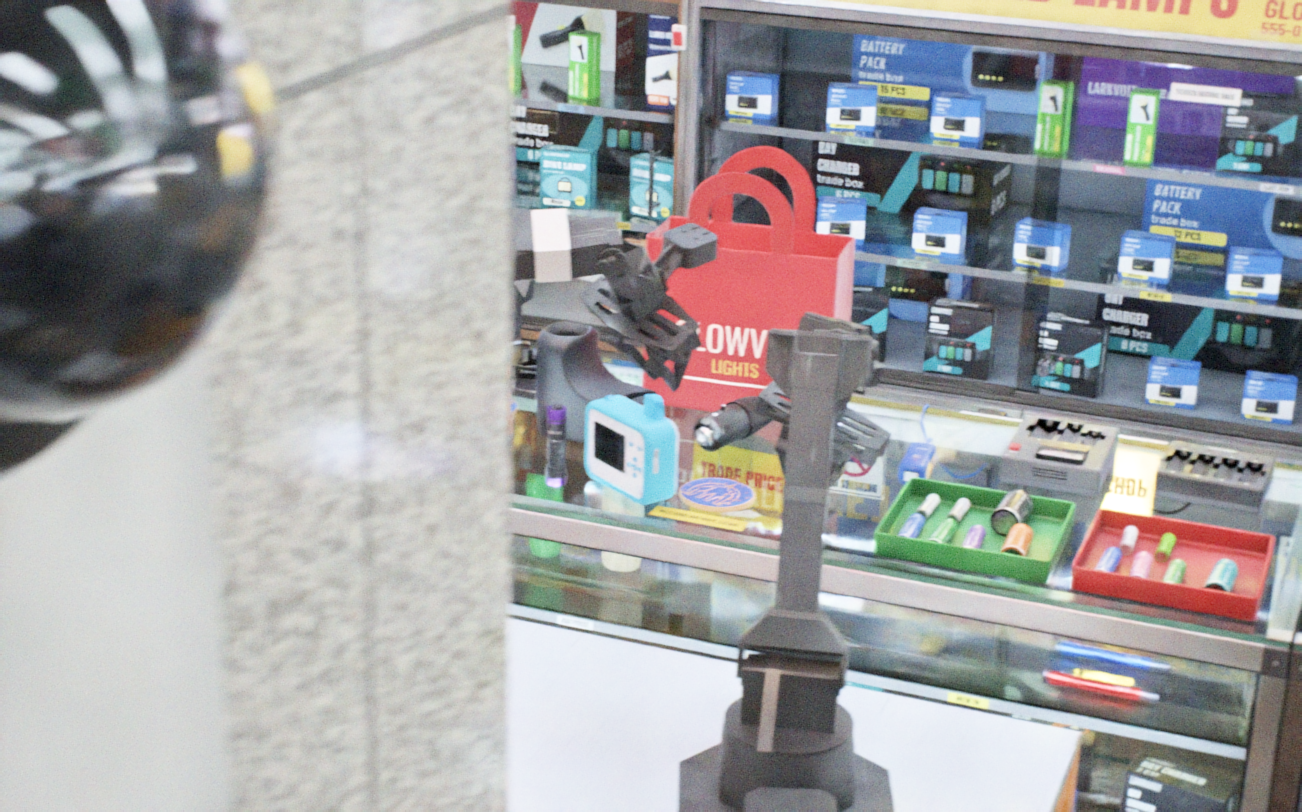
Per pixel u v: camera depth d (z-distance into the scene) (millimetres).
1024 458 2506
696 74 3792
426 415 629
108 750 461
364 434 593
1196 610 2210
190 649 487
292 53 526
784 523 1982
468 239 639
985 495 2435
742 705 2002
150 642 470
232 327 518
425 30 591
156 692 476
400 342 606
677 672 2275
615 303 2205
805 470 1975
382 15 567
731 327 2665
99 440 440
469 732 696
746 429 2607
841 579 2312
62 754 445
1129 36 3501
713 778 2057
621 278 2162
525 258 2135
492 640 703
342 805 615
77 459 434
